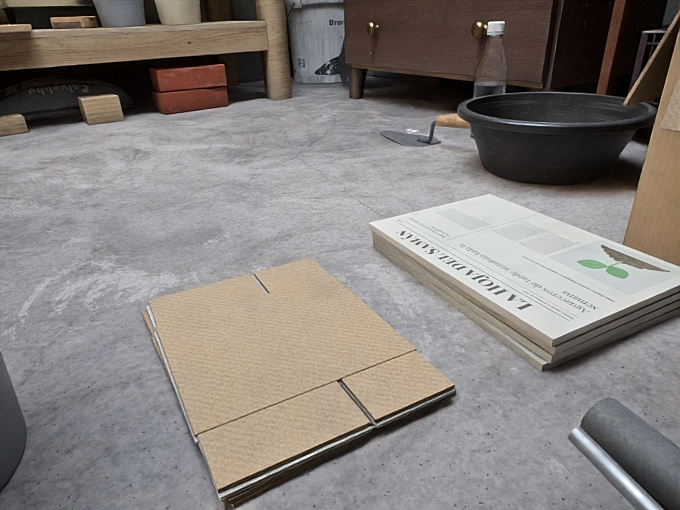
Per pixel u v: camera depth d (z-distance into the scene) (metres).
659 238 0.544
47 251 0.659
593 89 1.415
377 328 0.448
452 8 1.205
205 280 0.572
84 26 1.410
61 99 1.523
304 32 1.984
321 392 0.376
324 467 0.332
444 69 1.281
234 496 0.306
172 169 0.990
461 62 1.229
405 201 0.780
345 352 0.418
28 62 1.292
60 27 1.427
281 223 0.718
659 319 0.464
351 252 0.624
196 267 0.602
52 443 0.361
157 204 0.809
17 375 0.431
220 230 0.703
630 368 0.410
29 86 1.537
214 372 0.401
